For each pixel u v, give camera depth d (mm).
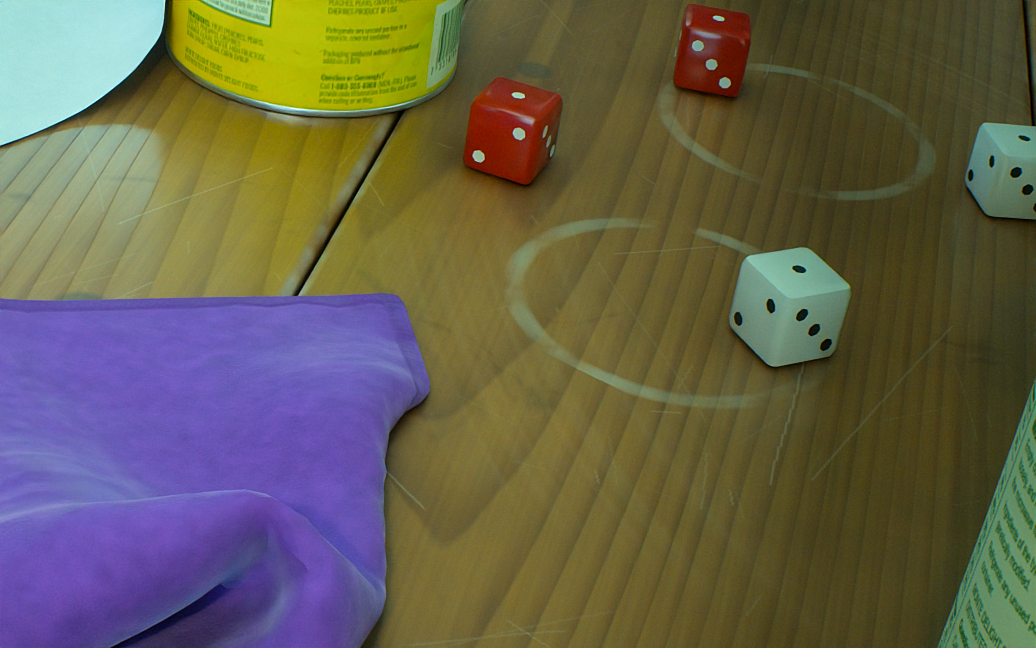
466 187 459
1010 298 430
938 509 365
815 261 403
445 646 330
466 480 367
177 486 360
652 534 356
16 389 378
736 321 409
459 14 493
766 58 526
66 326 401
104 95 489
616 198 458
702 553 352
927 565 351
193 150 467
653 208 455
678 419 386
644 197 459
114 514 306
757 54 528
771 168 474
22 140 468
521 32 531
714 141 484
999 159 451
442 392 390
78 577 300
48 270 421
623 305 420
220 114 483
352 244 435
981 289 432
